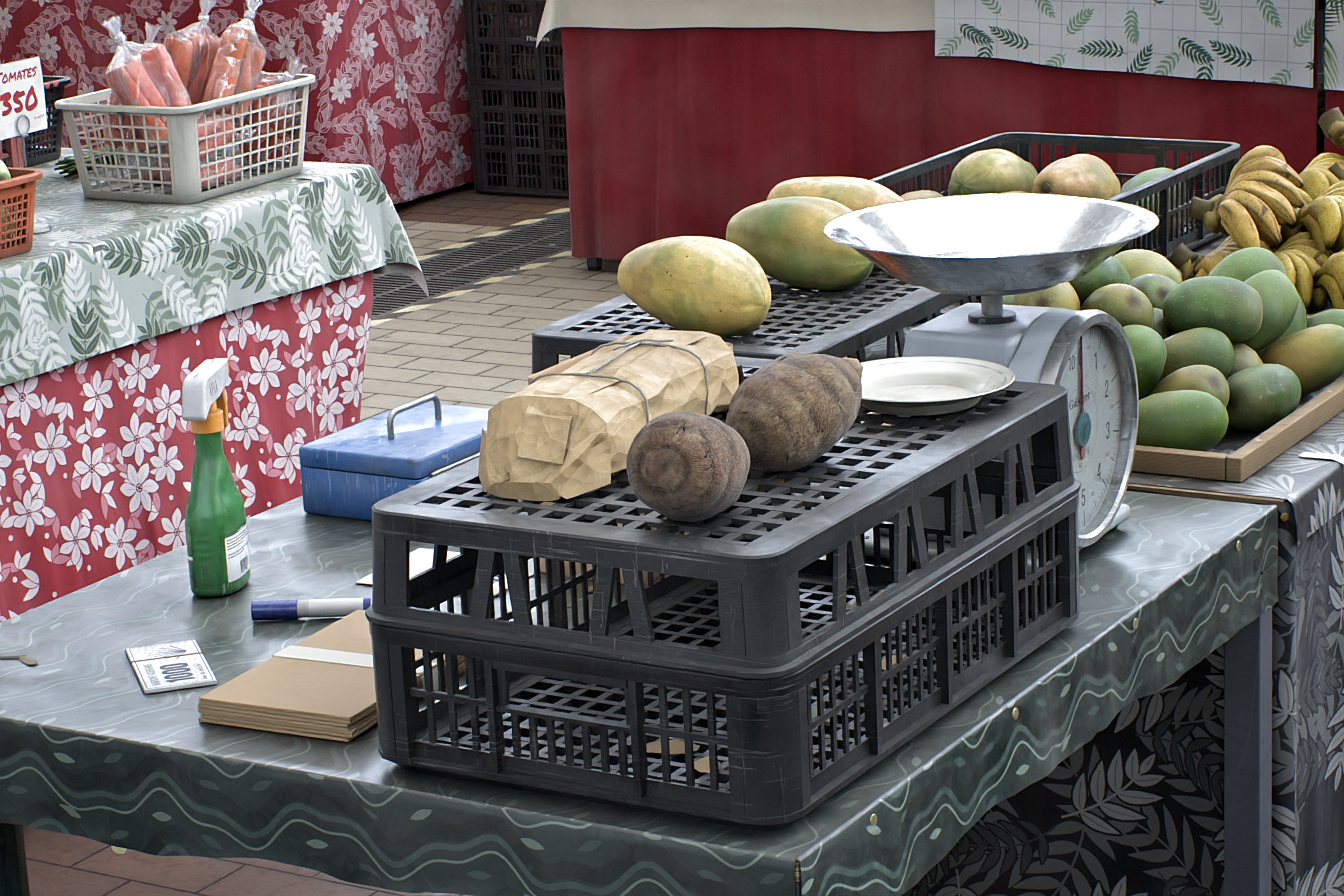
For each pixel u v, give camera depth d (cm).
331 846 260.3
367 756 263.2
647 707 267.8
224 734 270.3
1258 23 765.1
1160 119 785.9
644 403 262.0
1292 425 344.2
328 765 261.6
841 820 244.1
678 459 240.6
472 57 1026.6
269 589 311.3
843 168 852.1
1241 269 369.7
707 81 866.8
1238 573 314.2
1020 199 319.9
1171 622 299.8
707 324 365.8
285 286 538.3
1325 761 344.1
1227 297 355.3
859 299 386.3
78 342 494.4
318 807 260.1
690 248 367.3
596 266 904.8
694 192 875.7
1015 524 272.9
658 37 873.2
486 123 1042.7
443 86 1029.0
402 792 255.0
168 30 999.8
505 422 257.5
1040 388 283.2
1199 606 305.4
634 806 248.4
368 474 331.5
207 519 306.6
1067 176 437.3
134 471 511.0
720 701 268.5
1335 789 346.3
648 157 884.3
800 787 241.9
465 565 268.8
